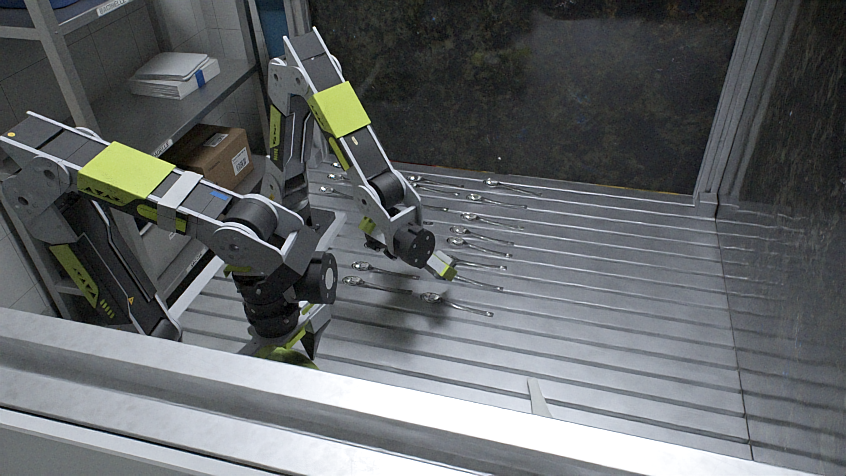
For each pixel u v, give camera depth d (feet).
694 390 3.205
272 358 2.827
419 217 3.292
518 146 4.753
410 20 4.400
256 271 2.422
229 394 0.696
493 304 3.748
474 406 0.657
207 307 3.805
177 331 2.938
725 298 3.733
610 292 3.826
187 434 0.641
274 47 7.064
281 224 2.469
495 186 4.783
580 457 0.606
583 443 0.618
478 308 3.725
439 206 4.591
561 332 3.550
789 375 2.584
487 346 3.521
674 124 4.330
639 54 4.118
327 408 0.665
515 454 0.619
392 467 0.604
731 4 3.806
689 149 4.407
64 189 2.270
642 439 0.620
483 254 4.130
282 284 2.356
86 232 2.515
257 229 2.303
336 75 3.205
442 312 3.707
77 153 2.287
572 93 4.394
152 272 6.225
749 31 3.747
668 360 3.366
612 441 0.619
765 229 3.182
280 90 3.310
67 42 6.663
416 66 4.592
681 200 4.557
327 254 2.433
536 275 3.946
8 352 0.773
